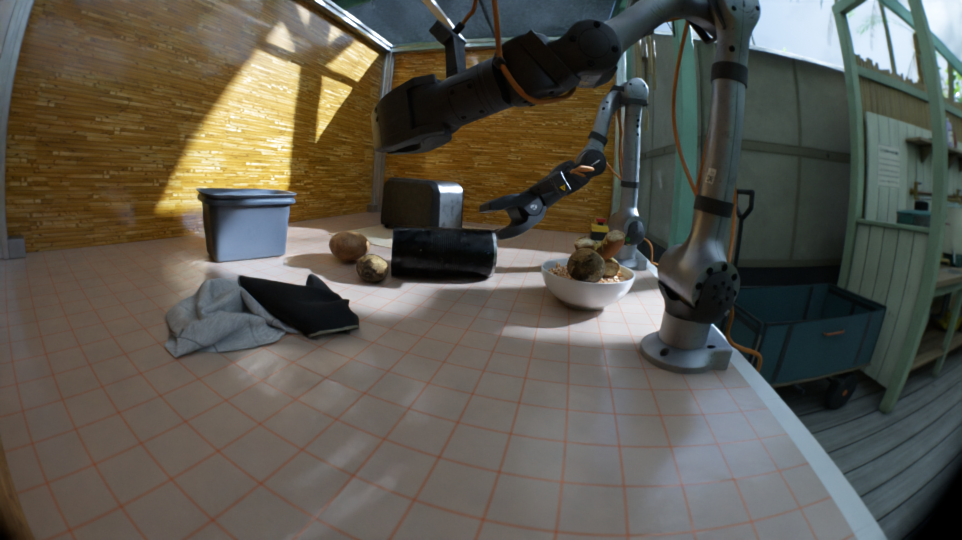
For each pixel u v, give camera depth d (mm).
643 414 229
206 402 191
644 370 305
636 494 140
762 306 1151
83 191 411
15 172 252
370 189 1554
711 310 271
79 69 373
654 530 105
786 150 1371
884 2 879
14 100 236
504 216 1413
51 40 293
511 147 1409
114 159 484
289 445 176
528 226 697
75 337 179
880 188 881
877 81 893
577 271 472
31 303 174
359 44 1361
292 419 206
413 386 284
